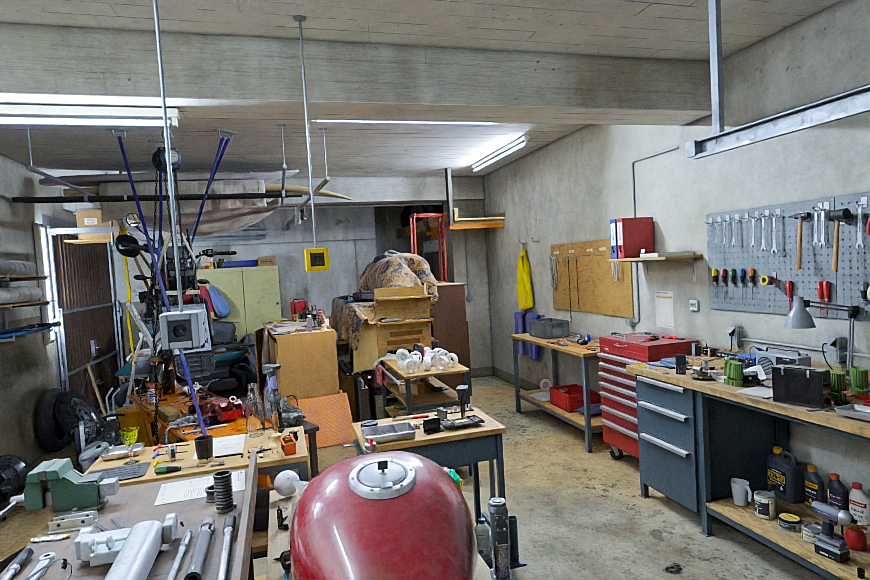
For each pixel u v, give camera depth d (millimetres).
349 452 5015
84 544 1516
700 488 3208
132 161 5629
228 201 5779
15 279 4901
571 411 5091
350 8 2621
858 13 2806
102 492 1912
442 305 6366
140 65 2730
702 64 3646
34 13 2503
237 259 8686
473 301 7913
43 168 5725
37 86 2614
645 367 3605
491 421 2811
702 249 3931
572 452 4676
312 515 1314
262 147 5345
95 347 7066
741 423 3281
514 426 5506
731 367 3000
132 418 5457
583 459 4500
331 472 1437
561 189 5779
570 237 5671
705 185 3863
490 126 5050
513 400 6535
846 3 2859
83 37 2660
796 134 3175
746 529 2910
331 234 9045
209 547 1556
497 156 6271
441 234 8205
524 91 3301
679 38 3238
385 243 10343
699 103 3650
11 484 4164
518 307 7029
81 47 2658
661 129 4253
